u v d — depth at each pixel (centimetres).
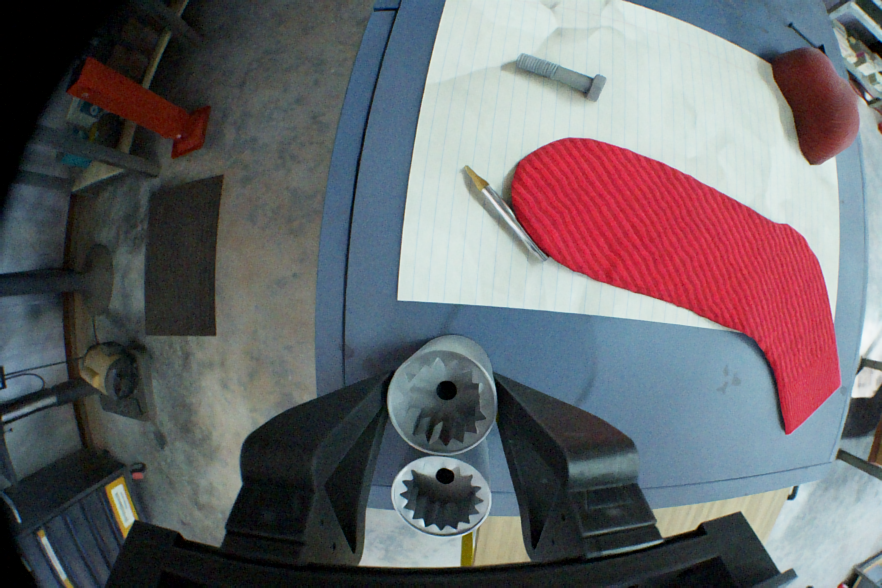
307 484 6.1
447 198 14.9
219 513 104.3
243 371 97.1
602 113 14.9
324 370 16.0
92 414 85.5
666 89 15.0
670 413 18.5
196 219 83.4
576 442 8.0
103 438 88.5
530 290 16.2
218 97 75.0
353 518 8.9
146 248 80.5
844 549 169.0
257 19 68.9
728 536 6.7
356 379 16.0
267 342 96.8
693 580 6.9
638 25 13.9
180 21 47.4
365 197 14.4
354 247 14.8
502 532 35.0
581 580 5.7
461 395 13.8
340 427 7.6
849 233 18.4
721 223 16.4
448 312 16.0
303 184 89.3
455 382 13.7
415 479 14.2
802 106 15.0
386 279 15.3
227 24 65.8
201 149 78.6
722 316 17.2
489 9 12.9
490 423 12.2
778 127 16.1
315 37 77.0
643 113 15.1
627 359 17.6
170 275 85.0
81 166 48.3
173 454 97.0
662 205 15.8
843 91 12.5
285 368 99.3
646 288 16.5
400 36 12.8
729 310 17.2
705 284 16.9
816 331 18.6
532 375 17.1
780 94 15.6
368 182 14.3
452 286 15.7
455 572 5.8
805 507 145.8
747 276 17.0
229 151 81.5
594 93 13.7
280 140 84.5
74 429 77.6
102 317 80.5
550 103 14.5
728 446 19.6
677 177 15.6
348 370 15.8
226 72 72.8
